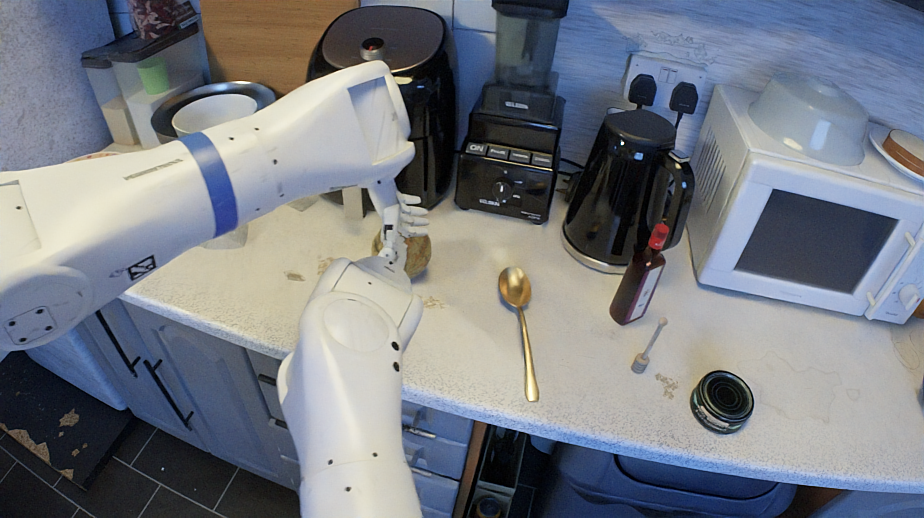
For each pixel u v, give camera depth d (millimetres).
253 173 355
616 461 1199
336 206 962
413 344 699
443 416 722
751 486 626
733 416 540
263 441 1059
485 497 1262
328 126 392
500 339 702
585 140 999
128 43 1020
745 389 568
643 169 694
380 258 535
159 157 328
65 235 268
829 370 604
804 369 613
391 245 570
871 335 643
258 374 853
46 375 1594
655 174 697
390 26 870
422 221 715
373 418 328
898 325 650
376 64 418
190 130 1110
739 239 677
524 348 663
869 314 609
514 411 608
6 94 933
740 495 632
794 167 589
